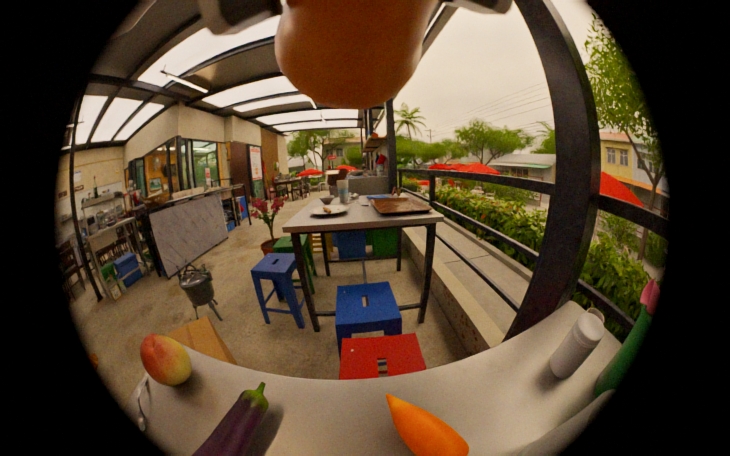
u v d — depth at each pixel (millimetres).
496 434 56
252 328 1008
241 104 3771
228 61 1859
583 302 565
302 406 128
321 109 5270
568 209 222
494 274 1444
